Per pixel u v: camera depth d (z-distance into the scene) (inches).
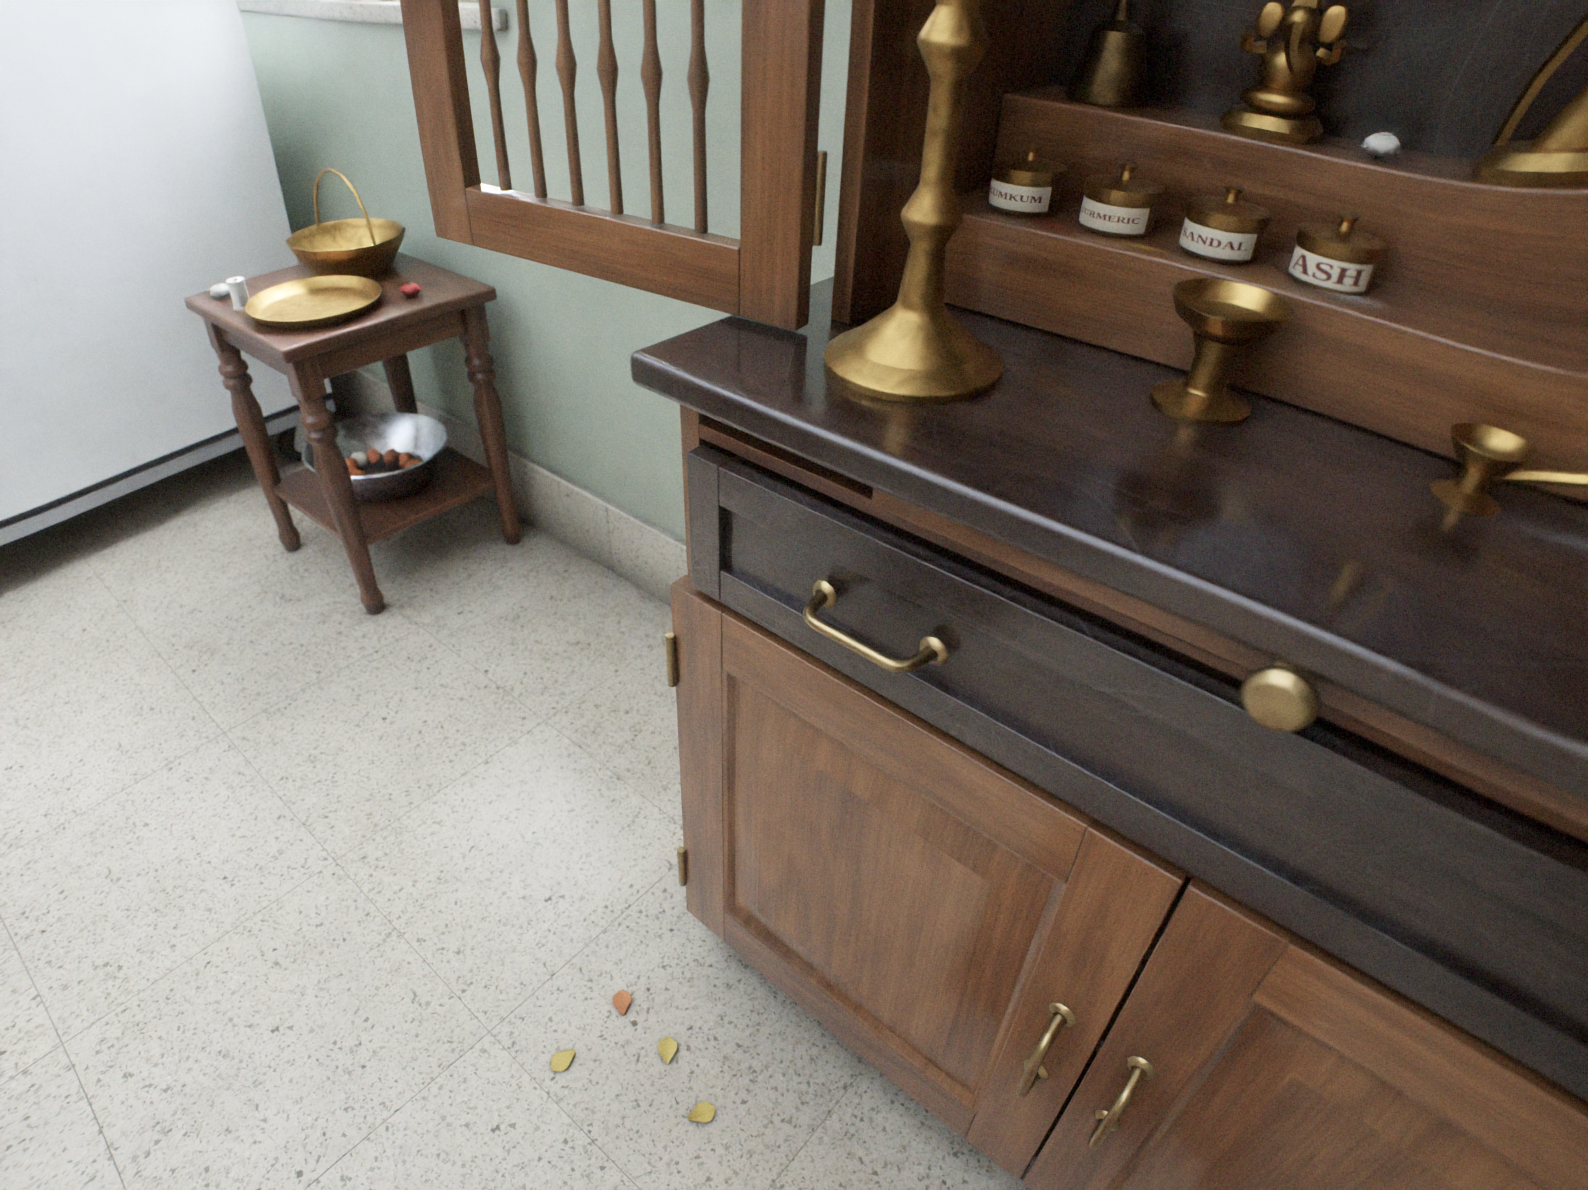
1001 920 25.72
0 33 50.59
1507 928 16.15
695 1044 38.35
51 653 56.55
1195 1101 23.93
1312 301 21.16
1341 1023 19.11
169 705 53.30
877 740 25.48
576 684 55.82
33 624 58.81
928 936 28.35
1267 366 22.54
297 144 68.65
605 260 27.68
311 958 40.76
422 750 51.19
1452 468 20.31
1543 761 13.59
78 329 57.76
